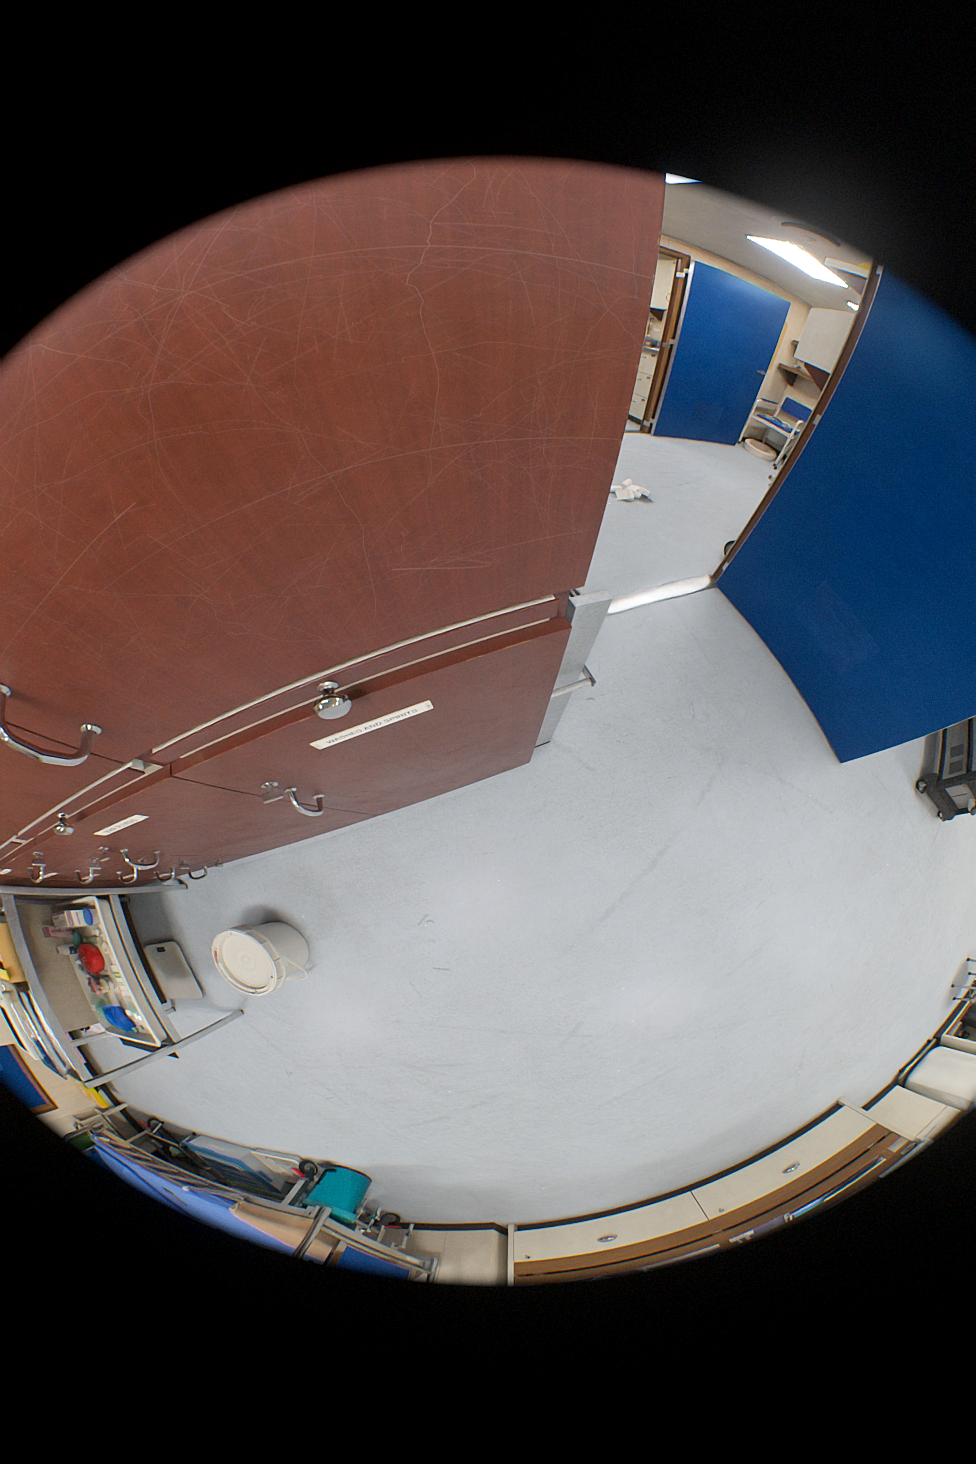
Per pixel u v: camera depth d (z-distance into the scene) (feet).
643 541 5.155
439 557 0.671
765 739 3.867
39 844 0.830
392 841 3.542
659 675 4.207
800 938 2.867
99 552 0.279
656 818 3.577
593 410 0.410
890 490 1.493
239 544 0.436
